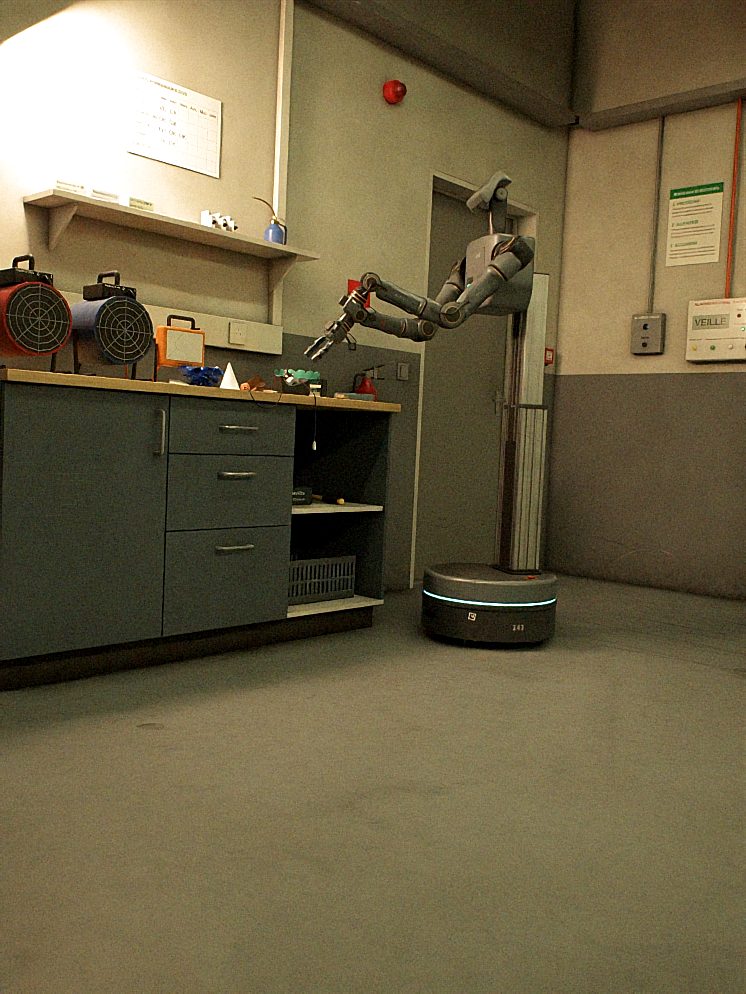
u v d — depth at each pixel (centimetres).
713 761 230.6
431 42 437.4
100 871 158.8
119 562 280.9
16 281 263.3
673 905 156.1
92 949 135.0
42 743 221.2
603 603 460.9
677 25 512.5
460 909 151.5
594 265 548.3
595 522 549.4
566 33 549.1
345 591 371.6
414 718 254.9
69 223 327.4
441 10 465.3
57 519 265.0
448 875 163.2
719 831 187.8
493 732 245.7
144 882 155.6
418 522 505.8
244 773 207.7
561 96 550.0
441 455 516.3
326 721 248.5
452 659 326.6
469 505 538.7
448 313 329.8
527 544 363.0
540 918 149.8
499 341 548.8
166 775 204.3
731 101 491.0
